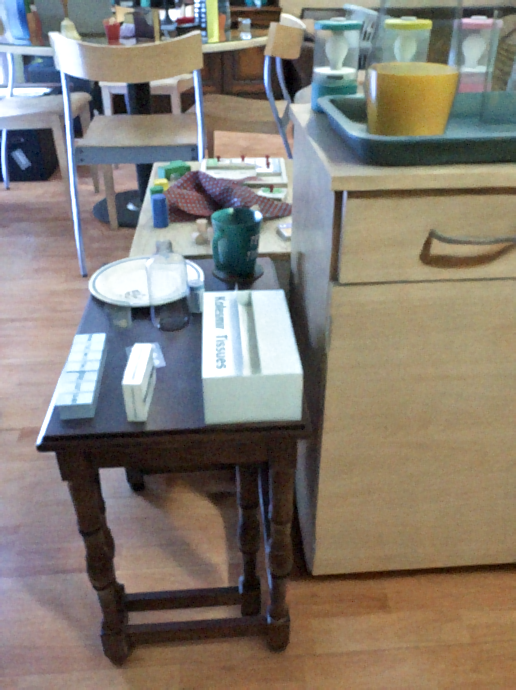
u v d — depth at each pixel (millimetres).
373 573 1144
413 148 684
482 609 1079
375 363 825
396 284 763
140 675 981
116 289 1032
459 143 685
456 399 869
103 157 2116
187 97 4699
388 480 947
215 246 1008
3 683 971
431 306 783
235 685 967
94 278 1044
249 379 703
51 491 1327
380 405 865
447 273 760
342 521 990
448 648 1018
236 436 730
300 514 1184
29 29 2186
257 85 4695
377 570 1064
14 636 1040
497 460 940
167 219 1300
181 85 3230
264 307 840
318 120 912
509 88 977
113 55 1889
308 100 1760
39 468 1388
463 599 1096
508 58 1168
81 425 734
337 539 1013
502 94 900
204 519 1258
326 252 777
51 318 1982
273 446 762
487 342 820
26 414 1556
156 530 1234
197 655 1009
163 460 773
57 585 1125
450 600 1095
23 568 1157
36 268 2312
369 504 973
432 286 767
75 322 1958
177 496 1313
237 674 982
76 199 2134
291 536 1219
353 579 1133
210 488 1332
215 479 1356
